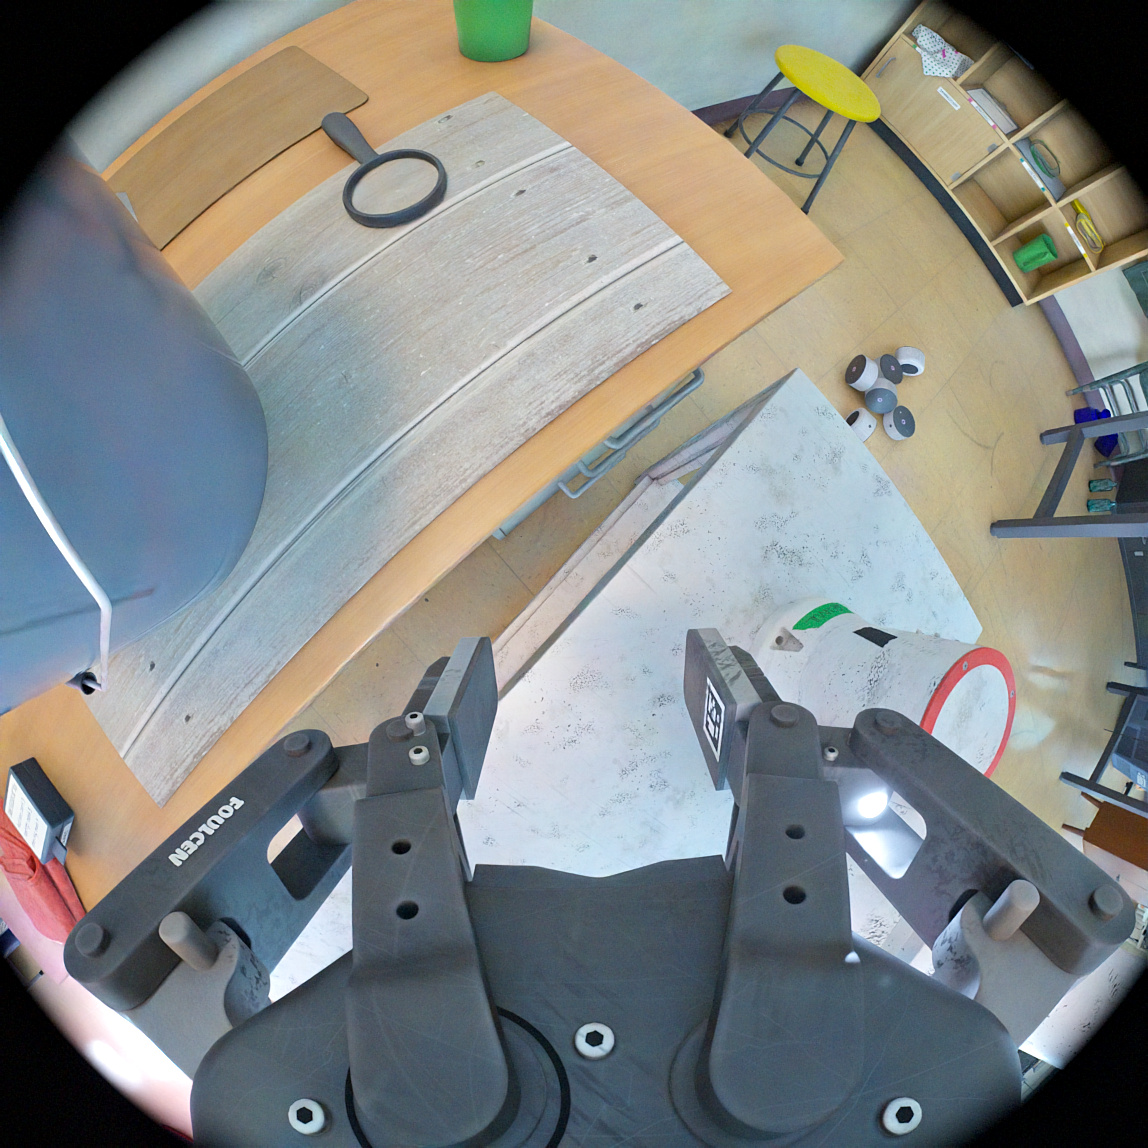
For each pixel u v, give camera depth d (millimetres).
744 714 81
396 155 256
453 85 267
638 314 298
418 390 284
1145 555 1143
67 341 70
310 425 275
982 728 225
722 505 414
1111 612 1430
